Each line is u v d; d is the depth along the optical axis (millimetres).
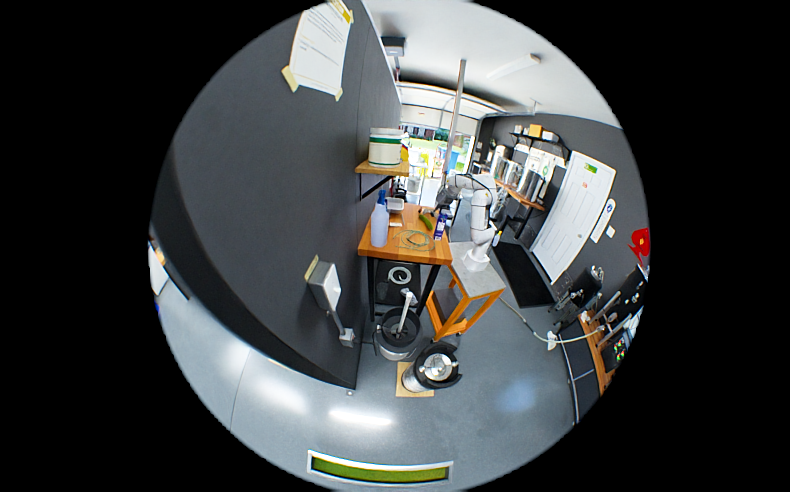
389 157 570
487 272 946
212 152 68
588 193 1222
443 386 494
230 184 106
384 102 828
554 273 1929
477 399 860
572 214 1593
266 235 187
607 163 725
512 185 2662
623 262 615
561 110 1181
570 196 1606
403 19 509
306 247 316
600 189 971
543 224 2300
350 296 755
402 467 399
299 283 294
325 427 604
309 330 333
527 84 1107
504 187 2631
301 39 78
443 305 1264
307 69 139
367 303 1405
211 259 92
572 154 1375
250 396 556
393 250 841
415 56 1356
